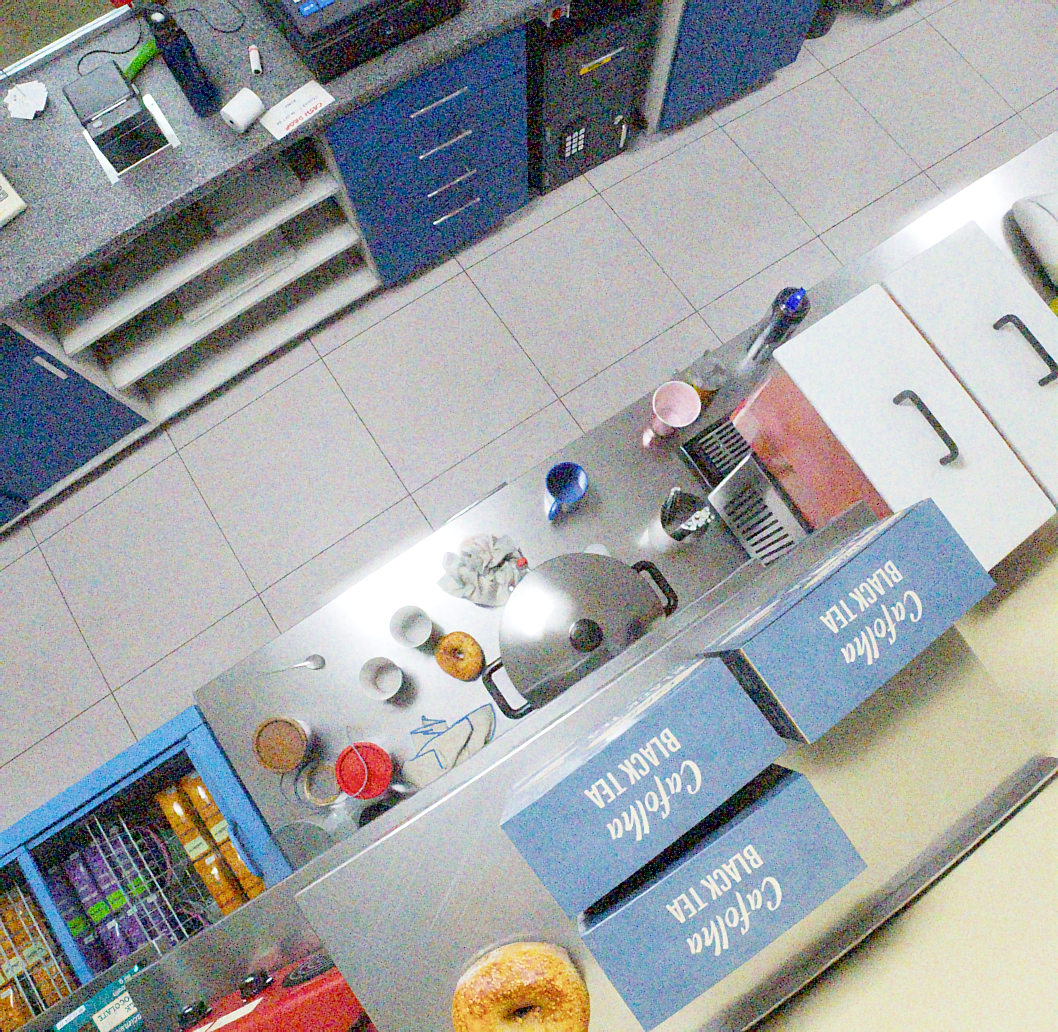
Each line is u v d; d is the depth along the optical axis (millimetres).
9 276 1550
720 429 1473
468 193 2272
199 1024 670
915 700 537
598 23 2058
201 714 1447
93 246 1566
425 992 491
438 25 1702
